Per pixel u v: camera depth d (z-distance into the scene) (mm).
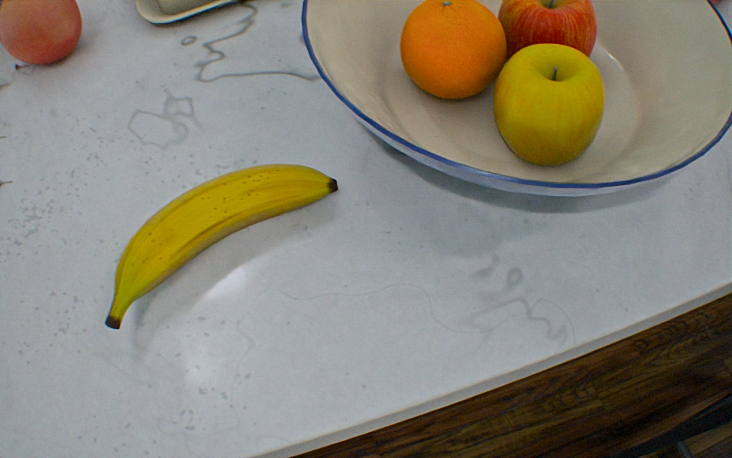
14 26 452
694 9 398
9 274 404
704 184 414
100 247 411
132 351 371
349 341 369
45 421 350
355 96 387
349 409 348
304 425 344
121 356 370
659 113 402
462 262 391
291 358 365
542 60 380
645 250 389
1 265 408
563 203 410
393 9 463
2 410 354
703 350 1288
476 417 1252
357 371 359
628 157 391
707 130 344
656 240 392
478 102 444
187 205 378
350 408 348
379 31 454
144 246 365
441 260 393
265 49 501
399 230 405
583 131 373
